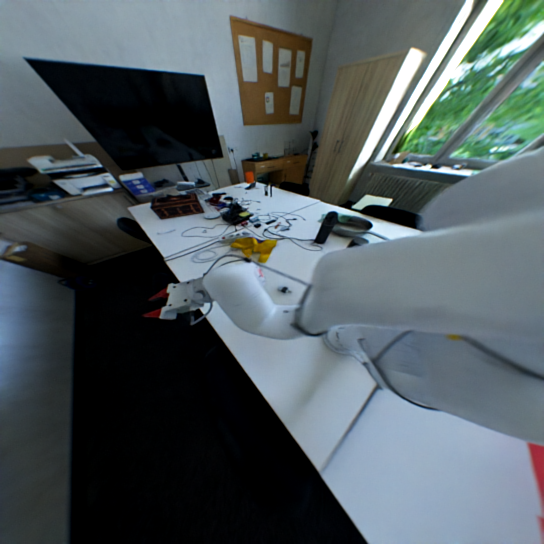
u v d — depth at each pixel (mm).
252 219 1074
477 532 284
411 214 1043
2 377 734
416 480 326
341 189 2501
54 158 1312
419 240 76
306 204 1368
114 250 1811
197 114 1379
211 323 568
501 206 73
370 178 2409
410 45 1454
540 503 303
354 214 1214
